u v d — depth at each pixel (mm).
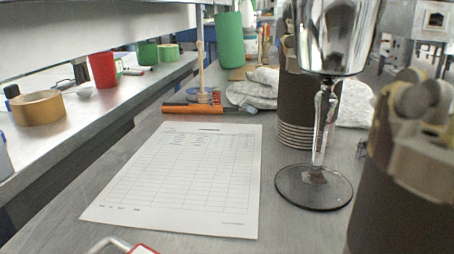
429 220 91
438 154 87
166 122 390
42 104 487
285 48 278
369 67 4586
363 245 122
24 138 442
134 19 687
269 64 784
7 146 415
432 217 90
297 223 202
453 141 93
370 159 118
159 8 832
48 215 211
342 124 363
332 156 293
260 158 290
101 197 233
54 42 429
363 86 441
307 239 188
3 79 339
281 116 306
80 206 223
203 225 201
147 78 823
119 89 714
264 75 456
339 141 325
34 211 439
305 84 270
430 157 87
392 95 98
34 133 461
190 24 1149
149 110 2746
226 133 351
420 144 94
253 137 339
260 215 212
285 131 310
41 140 434
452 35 2595
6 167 329
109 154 307
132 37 685
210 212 214
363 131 350
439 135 105
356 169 268
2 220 357
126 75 871
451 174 82
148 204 225
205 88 498
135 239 190
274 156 296
